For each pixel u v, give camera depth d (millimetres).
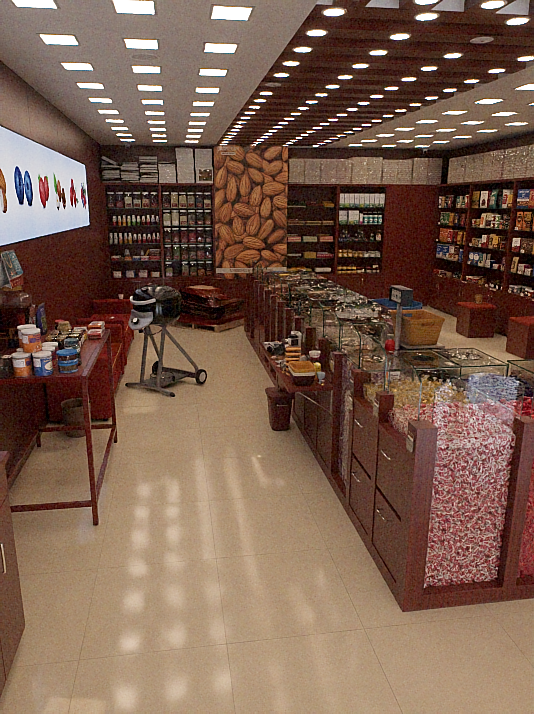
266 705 2142
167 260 9695
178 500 3631
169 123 6939
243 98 5319
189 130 7556
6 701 2159
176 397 5579
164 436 4637
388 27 3262
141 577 2879
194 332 8437
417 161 9883
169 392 5597
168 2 2804
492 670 2303
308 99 5394
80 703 2151
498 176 8365
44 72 4279
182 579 2864
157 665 2328
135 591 2775
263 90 4972
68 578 2872
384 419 2855
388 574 2797
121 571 2926
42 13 2965
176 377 5957
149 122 6828
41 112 5125
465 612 2631
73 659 2359
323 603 2691
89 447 3215
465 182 9034
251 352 7288
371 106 5850
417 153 10182
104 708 2129
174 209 9809
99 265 8692
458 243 9389
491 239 8439
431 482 2470
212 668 2313
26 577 2879
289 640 2462
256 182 9529
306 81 4658
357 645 2434
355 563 2992
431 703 2150
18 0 2766
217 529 3306
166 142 9029
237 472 4012
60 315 5623
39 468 4073
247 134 8189
